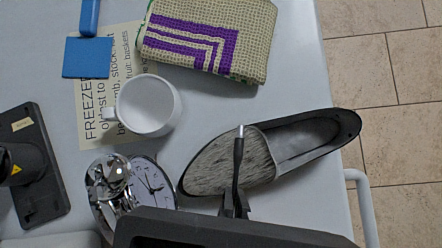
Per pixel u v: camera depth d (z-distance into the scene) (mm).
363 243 1096
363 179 345
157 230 89
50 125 362
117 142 352
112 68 366
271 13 330
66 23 381
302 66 349
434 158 1121
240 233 87
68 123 360
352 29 1220
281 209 326
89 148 353
